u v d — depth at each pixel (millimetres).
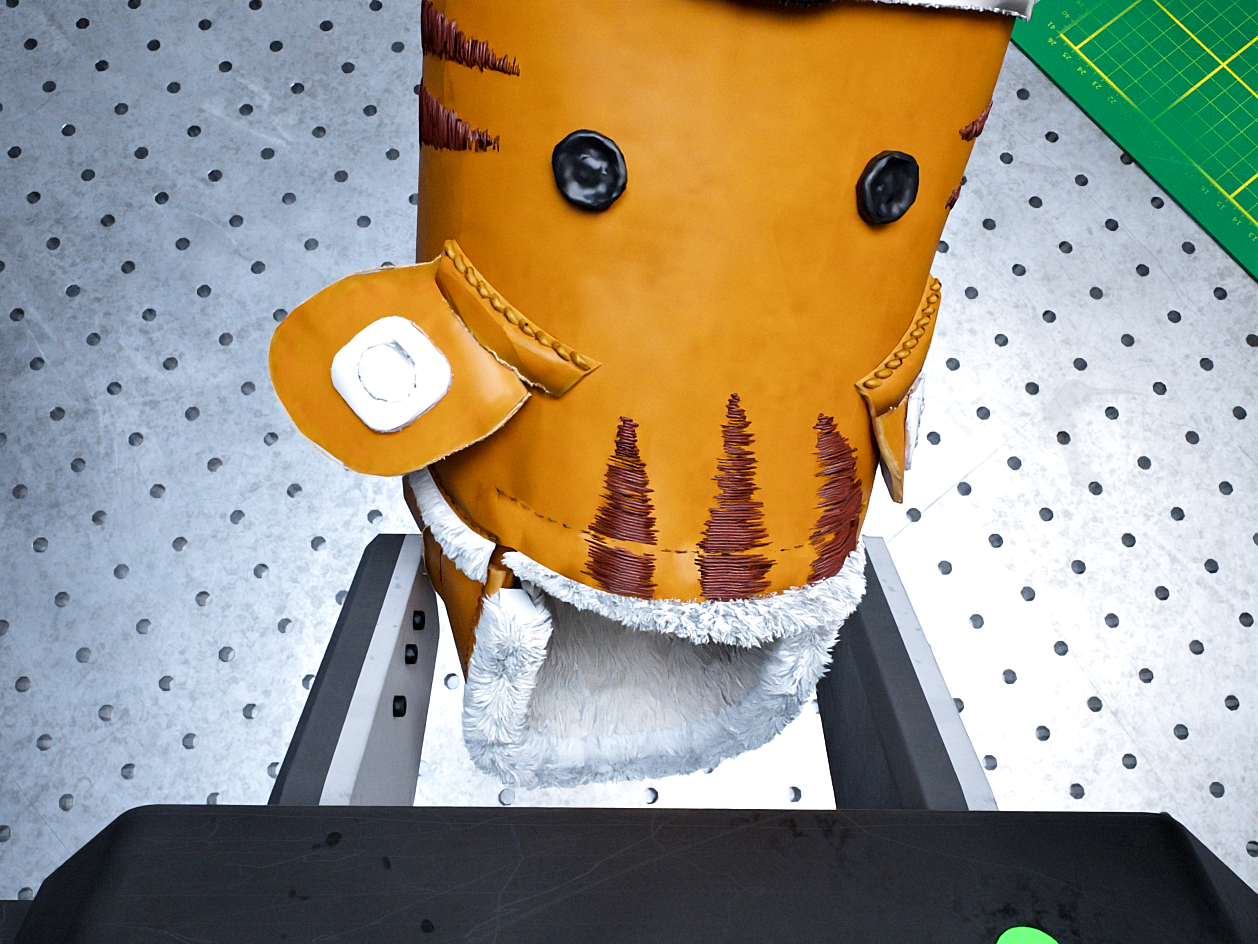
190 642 428
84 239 470
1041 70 504
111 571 434
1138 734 429
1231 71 505
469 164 111
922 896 85
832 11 105
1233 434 462
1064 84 501
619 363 111
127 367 456
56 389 453
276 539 439
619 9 101
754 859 88
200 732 419
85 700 421
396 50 505
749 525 116
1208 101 500
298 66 495
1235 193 489
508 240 110
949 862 88
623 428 112
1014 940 82
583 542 115
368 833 90
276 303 465
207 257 470
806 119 108
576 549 114
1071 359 469
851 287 115
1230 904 88
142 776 415
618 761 154
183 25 499
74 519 439
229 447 448
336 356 117
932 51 110
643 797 429
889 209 113
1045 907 84
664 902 85
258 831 90
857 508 126
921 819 91
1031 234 483
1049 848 89
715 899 85
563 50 103
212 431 450
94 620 429
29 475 443
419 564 145
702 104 105
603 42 102
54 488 442
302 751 113
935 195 118
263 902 85
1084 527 450
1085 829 90
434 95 113
